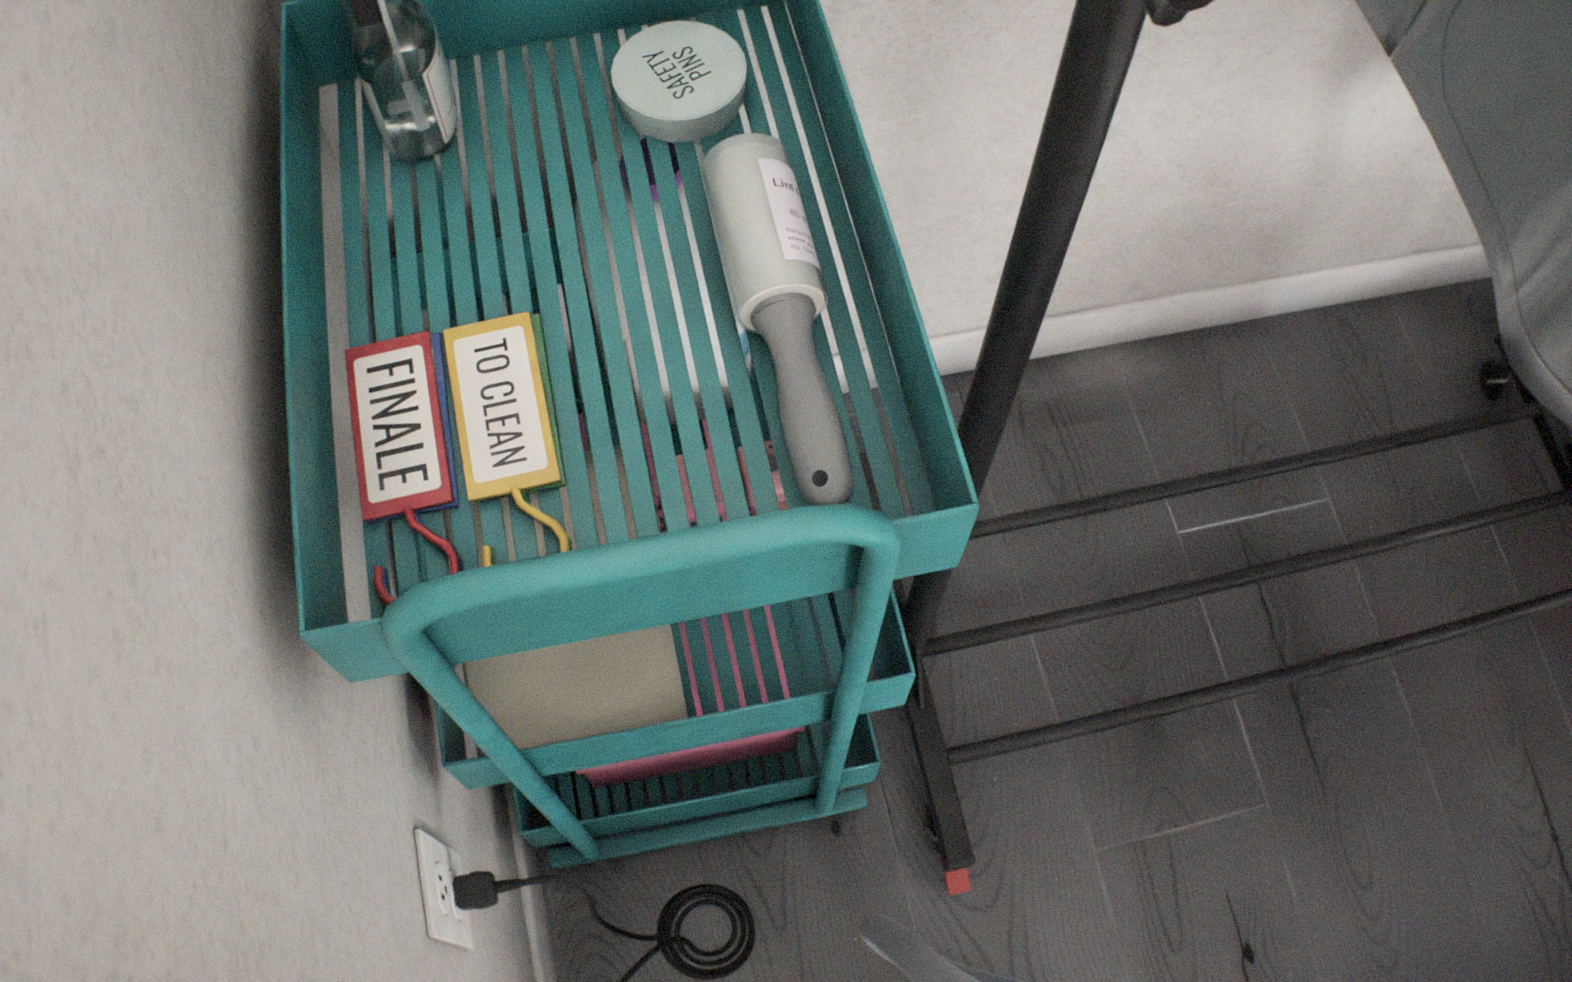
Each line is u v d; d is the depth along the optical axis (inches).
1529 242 18.22
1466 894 47.79
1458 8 19.14
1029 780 50.44
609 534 26.78
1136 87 42.47
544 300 29.25
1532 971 46.27
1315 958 47.00
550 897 48.65
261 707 22.14
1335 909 47.80
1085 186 22.44
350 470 32.82
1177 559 54.38
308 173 29.66
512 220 30.22
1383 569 54.00
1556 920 47.11
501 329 28.65
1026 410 57.53
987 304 53.96
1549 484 55.64
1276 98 44.39
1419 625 52.85
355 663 24.58
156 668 17.79
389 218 40.91
